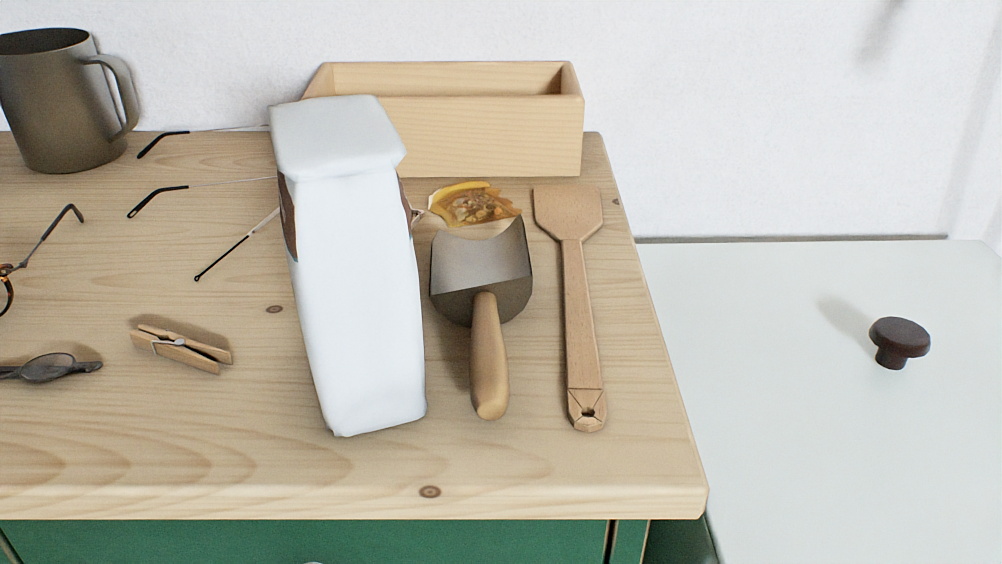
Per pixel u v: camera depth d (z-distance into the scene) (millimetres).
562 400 411
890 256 749
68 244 554
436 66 691
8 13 682
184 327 468
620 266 529
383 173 310
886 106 737
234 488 361
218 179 648
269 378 427
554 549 428
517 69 693
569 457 376
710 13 683
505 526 415
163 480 363
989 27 691
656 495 361
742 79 720
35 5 678
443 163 644
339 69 690
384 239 322
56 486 361
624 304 489
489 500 362
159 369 433
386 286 336
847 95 730
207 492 361
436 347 451
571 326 459
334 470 369
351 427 380
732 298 686
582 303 480
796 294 692
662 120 746
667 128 751
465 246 546
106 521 412
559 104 613
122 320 474
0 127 749
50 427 393
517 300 456
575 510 367
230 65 712
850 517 478
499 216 589
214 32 693
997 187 791
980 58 708
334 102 356
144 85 723
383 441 385
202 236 564
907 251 758
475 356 396
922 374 596
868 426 547
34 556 431
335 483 362
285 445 383
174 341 440
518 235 520
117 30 692
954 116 743
